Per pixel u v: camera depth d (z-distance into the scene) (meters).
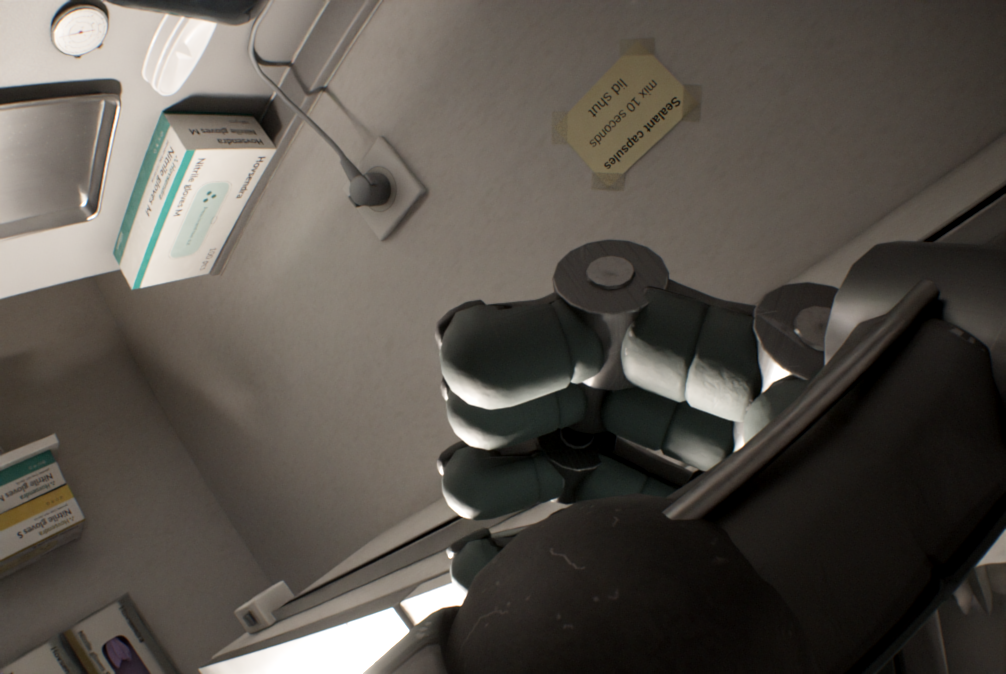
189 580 0.979
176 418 1.078
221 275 0.805
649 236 0.438
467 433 0.096
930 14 0.252
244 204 0.655
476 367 0.076
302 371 0.767
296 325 0.741
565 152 0.452
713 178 0.391
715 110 0.370
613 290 0.074
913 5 0.257
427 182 0.543
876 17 0.276
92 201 0.538
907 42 0.270
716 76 0.359
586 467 0.105
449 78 0.486
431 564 0.288
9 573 0.746
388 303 0.630
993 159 0.213
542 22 0.417
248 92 0.564
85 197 0.533
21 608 0.758
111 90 0.436
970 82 0.254
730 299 0.417
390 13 0.492
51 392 0.962
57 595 0.809
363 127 0.563
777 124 0.348
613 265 0.077
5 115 0.371
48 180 0.473
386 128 0.547
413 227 0.573
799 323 0.062
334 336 0.703
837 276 0.260
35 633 0.755
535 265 0.509
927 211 0.231
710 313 0.068
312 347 0.736
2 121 0.374
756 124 0.356
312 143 0.613
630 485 0.103
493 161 0.494
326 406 0.762
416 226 0.571
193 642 0.925
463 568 0.110
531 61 0.436
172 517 1.017
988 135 0.260
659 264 0.075
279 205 0.681
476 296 0.559
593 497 0.106
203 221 0.630
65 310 1.054
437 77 0.493
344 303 0.672
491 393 0.078
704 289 0.427
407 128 0.533
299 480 0.870
